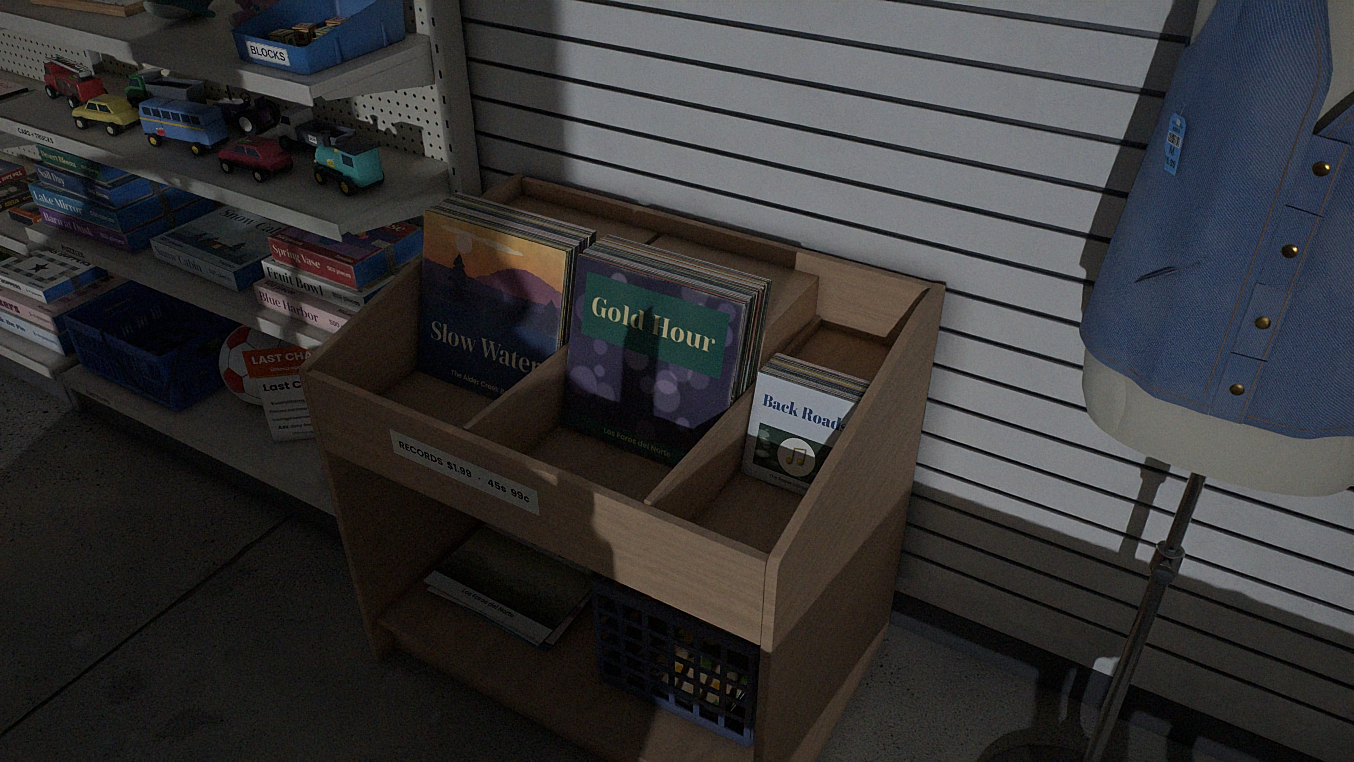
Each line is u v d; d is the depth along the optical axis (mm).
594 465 1734
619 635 1848
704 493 1615
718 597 1447
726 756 1825
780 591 1395
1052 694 2075
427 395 1901
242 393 2533
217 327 2626
